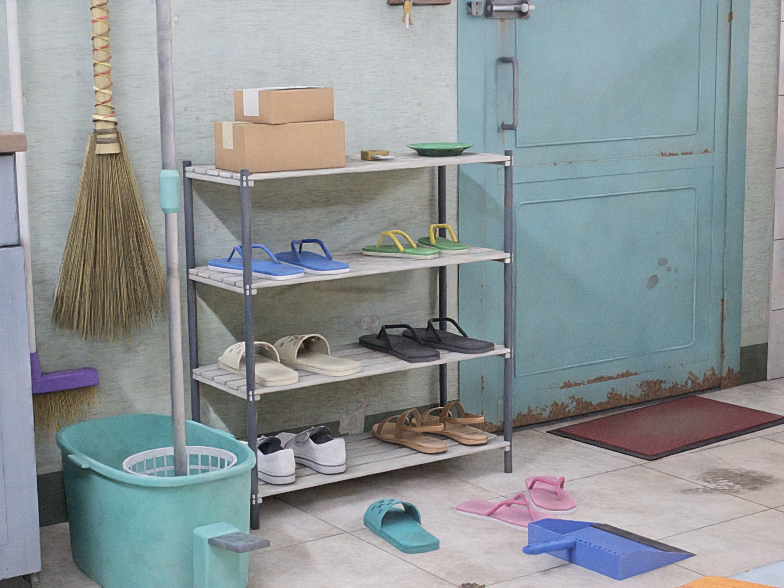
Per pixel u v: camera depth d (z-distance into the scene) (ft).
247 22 10.630
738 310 13.833
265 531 10.135
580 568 9.377
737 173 13.579
